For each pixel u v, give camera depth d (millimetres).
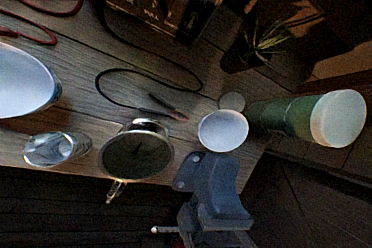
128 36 214
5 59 151
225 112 248
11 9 168
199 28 183
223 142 267
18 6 169
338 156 730
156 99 237
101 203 1049
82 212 1013
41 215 928
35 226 925
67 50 191
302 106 199
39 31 179
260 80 318
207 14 157
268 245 922
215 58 271
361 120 200
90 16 195
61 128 201
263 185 1141
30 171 875
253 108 295
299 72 358
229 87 291
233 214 178
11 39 171
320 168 772
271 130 257
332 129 177
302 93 557
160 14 157
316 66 461
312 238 753
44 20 179
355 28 306
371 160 626
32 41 178
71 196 974
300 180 949
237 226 182
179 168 270
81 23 193
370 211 647
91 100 209
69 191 965
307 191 886
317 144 841
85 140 188
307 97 210
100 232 1077
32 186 889
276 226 936
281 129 233
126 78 221
